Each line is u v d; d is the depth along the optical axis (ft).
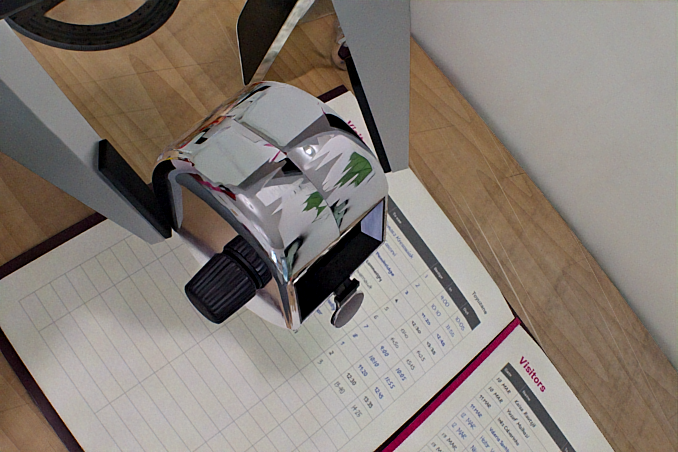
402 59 0.412
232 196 0.422
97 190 0.468
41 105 0.398
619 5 1.490
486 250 1.736
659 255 1.785
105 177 0.465
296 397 1.351
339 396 1.390
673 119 1.550
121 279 1.293
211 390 1.287
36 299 1.210
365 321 1.477
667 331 1.896
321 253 0.456
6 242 1.259
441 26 1.887
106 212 0.493
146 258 1.329
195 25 1.626
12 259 1.244
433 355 1.522
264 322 1.383
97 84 1.462
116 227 1.326
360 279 1.510
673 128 1.563
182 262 1.357
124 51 1.520
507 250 1.766
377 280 1.527
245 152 0.438
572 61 1.664
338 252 0.509
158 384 1.249
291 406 1.340
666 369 1.862
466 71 1.916
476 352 1.589
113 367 1.226
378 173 0.467
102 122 1.435
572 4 1.575
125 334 1.258
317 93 1.699
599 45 1.586
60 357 1.192
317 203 0.440
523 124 1.880
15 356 1.182
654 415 1.780
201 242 0.504
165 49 1.567
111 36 1.513
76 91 1.435
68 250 1.269
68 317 1.224
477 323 1.607
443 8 1.847
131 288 1.295
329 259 0.506
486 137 1.885
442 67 1.967
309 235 0.440
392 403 1.443
